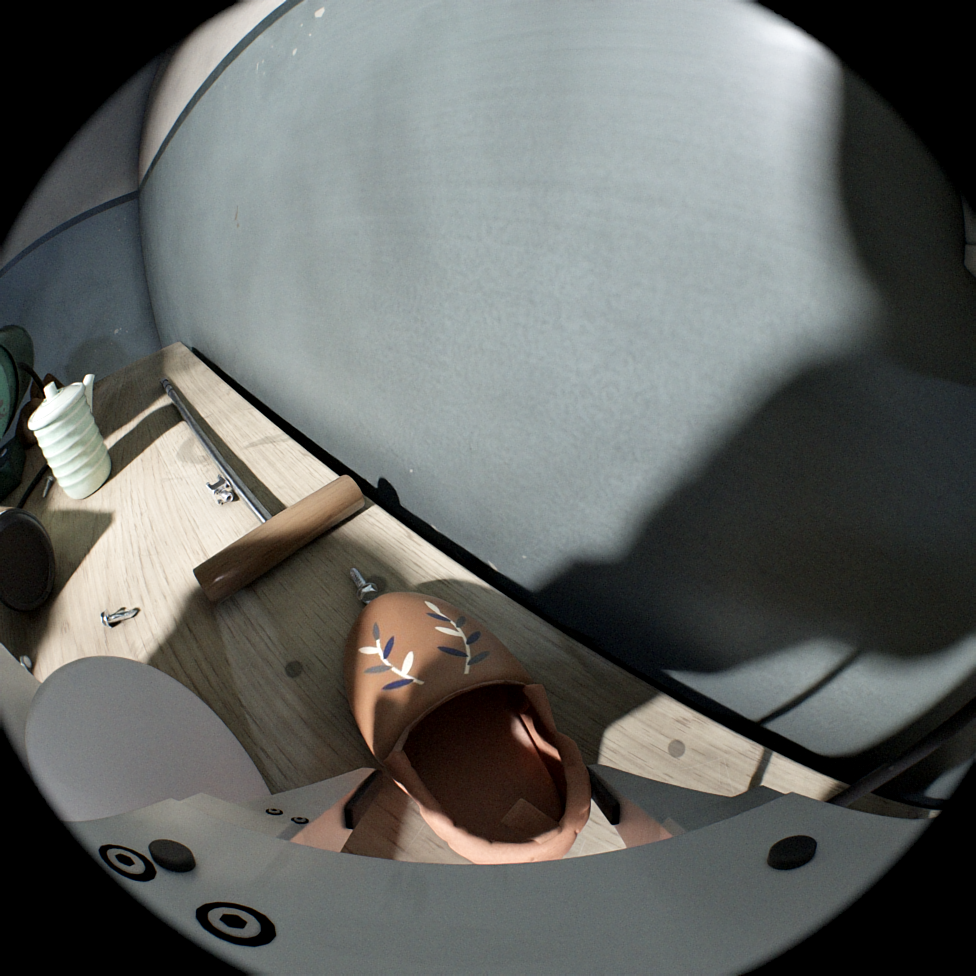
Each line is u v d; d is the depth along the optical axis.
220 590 0.151
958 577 0.060
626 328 0.108
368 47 0.088
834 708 0.111
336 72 0.104
